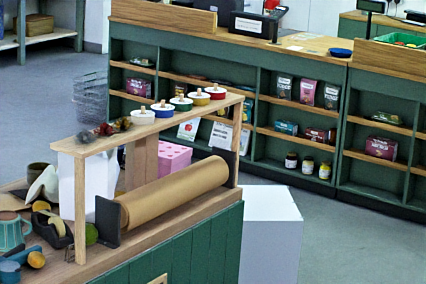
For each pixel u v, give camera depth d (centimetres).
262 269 320.0
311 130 489.5
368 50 449.4
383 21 611.0
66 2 854.0
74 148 195.3
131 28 548.7
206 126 549.0
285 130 500.6
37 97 670.2
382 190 479.7
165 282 231.1
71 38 861.7
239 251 267.0
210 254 250.9
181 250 235.7
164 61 547.2
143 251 221.7
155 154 241.1
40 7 861.4
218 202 249.7
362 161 484.9
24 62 779.0
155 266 225.9
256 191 341.3
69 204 226.7
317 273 395.2
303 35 526.4
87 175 222.3
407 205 458.6
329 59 464.4
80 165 193.4
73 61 803.2
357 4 446.2
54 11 868.2
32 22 800.5
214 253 252.9
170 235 230.9
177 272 236.7
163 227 228.2
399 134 465.8
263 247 316.6
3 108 634.5
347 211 473.2
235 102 247.0
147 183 243.8
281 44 492.4
